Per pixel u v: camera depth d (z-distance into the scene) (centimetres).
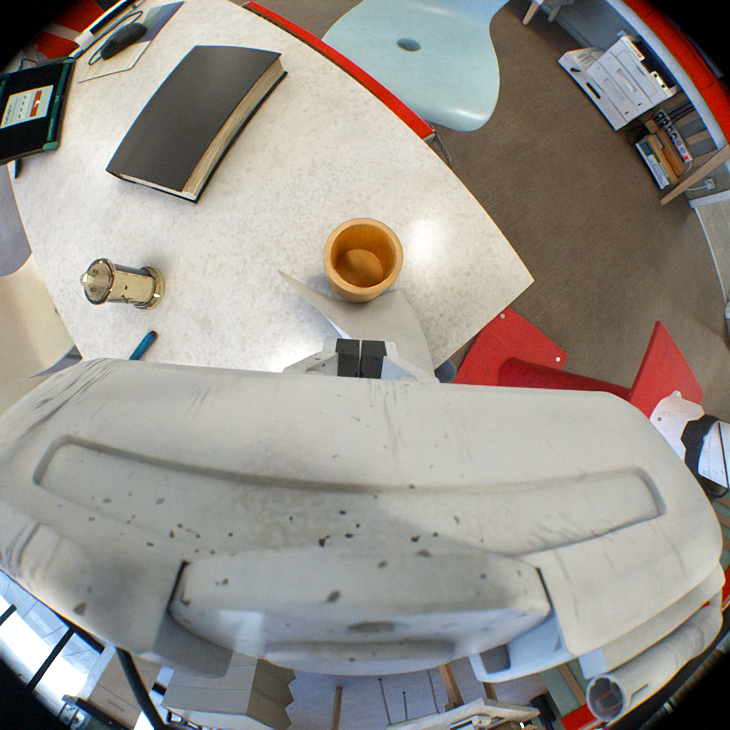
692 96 44.3
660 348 41.5
